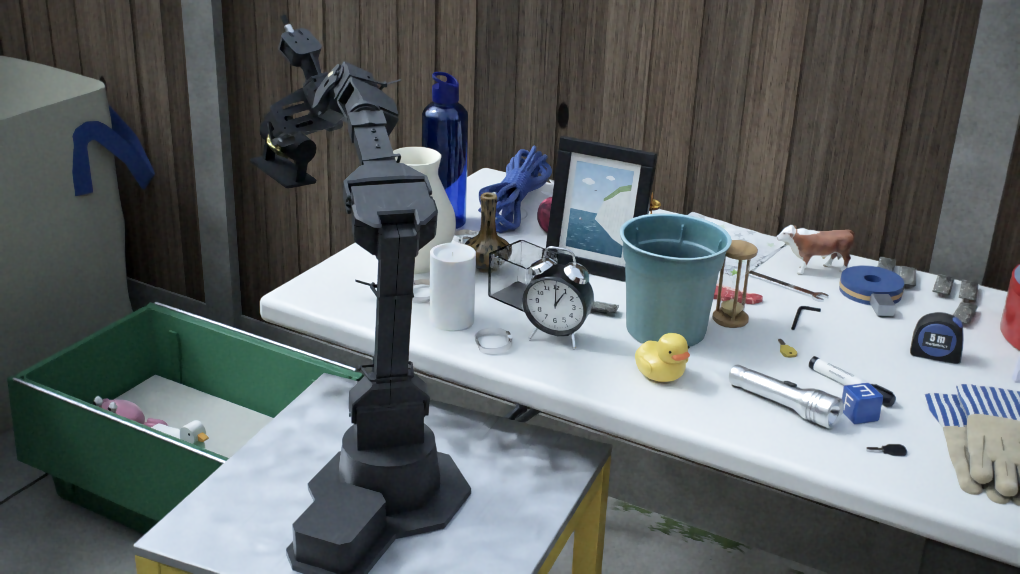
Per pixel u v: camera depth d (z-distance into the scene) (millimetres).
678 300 1828
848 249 2114
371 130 1606
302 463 1760
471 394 2882
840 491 1584
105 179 3017
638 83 2389
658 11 2317
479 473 1753
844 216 2284
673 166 2418
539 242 2202
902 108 2157
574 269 1817
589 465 1779
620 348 1870
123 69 3064
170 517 1641
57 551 2557
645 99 2394
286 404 2749
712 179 2388
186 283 3240
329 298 1984
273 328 3128
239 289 3146
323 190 2886
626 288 1886
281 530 1624
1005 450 1613
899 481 1586
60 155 2864
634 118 2421
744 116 2309
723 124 2335
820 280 2103
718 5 2255
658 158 2428
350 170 2825
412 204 1466
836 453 1638
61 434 2547
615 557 2600
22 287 2828
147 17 2962
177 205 3148
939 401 1750
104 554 2554
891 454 1637
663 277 1808
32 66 3109
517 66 2510
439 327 1903
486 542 1616
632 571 2562
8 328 2832
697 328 1868
